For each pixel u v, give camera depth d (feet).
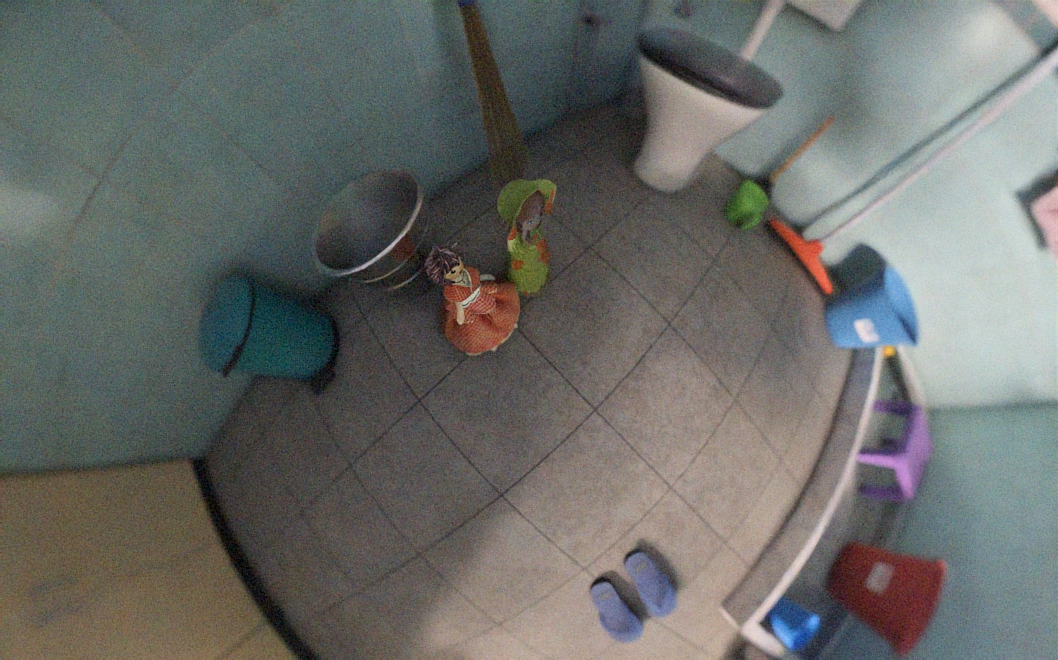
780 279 1.949
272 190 1.072
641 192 2.246
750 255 2.031
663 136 1.616
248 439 1.670
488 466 1.643
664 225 2.129
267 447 1.656
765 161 1.963
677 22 1.446
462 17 0.902
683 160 1.756
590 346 1.852
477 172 2.373
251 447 1.647
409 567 1.394
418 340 1.909
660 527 1.436
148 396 0.788
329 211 1.354
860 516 1.009
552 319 1.917
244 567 1.162
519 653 1.124
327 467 1.627
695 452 1.584
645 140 1.923
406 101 1.325
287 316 1.355
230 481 1.518
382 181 1.472
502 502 1.564
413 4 0.761
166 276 0.704
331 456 1.656
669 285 1.961
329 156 1.239
